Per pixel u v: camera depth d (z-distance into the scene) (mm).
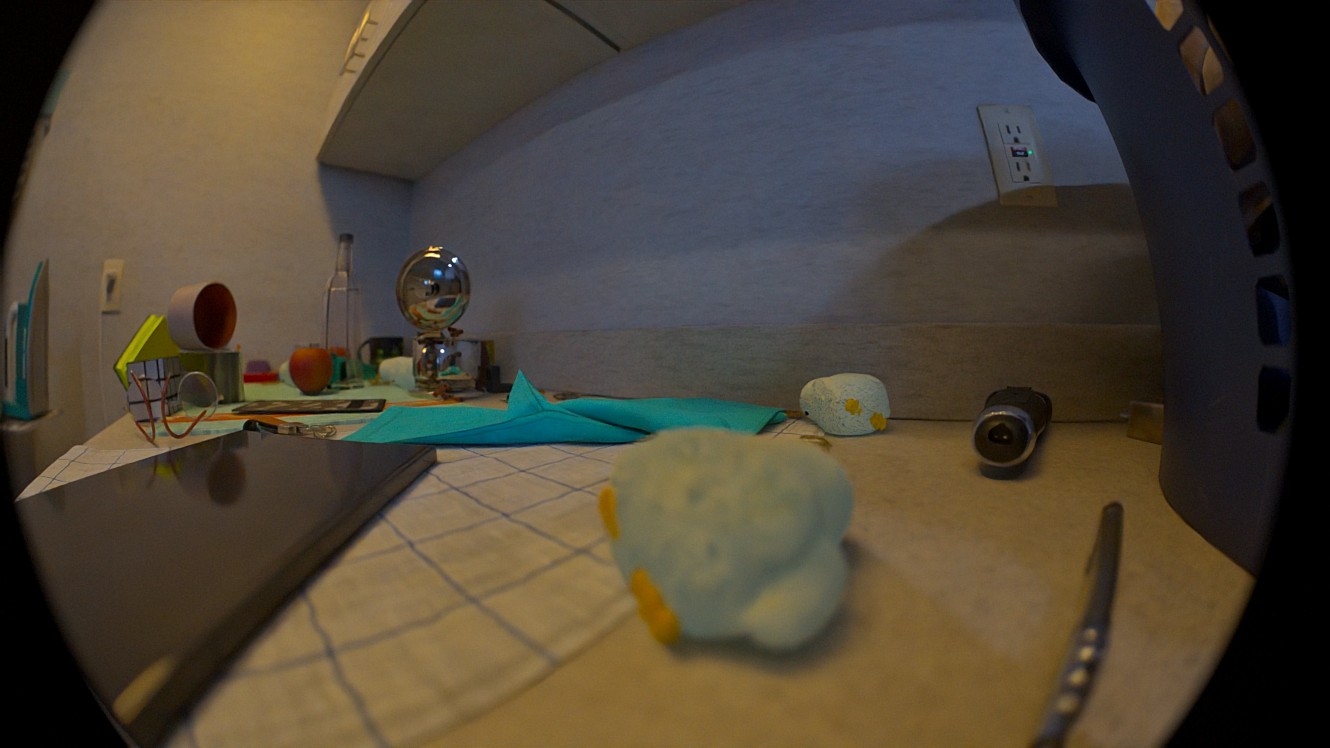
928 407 309
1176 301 58
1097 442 158
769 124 409
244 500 94
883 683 55
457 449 246
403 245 981
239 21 396
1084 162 201
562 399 501
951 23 262
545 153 632
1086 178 203
